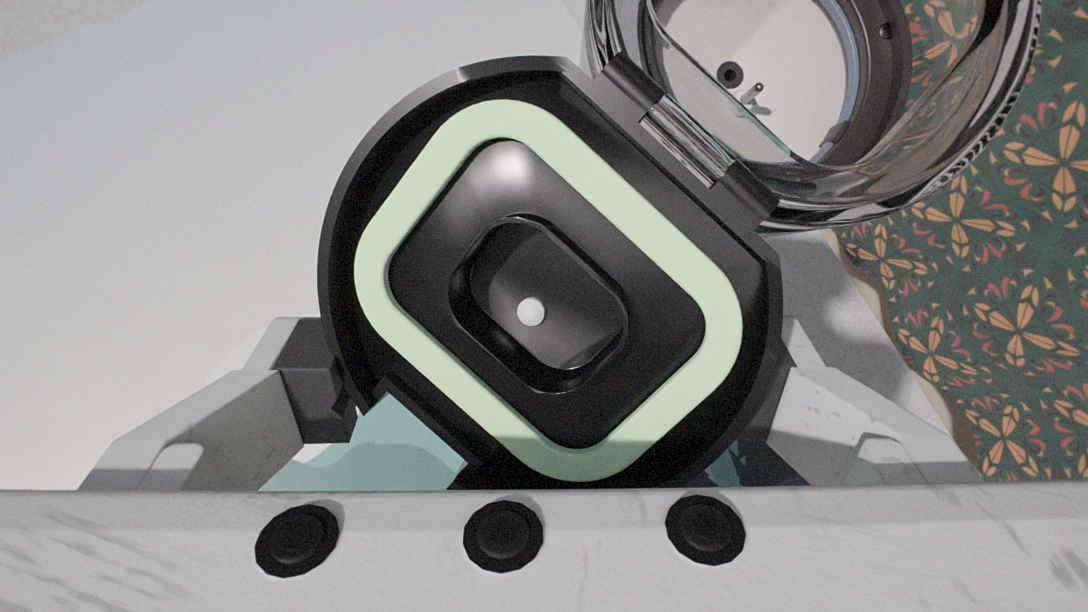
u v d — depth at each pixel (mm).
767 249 83
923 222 544
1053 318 460
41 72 626
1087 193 414
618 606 54
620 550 59
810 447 97
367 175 93
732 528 61
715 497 65
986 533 60
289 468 553
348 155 634
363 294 97
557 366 102
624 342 88
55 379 552
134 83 632
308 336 102
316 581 56
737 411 88
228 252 597
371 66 662
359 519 62
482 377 100
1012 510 63
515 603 54
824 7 128
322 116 642
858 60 124
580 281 97
